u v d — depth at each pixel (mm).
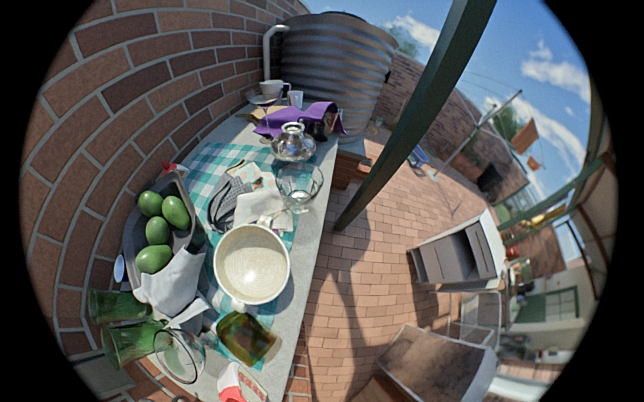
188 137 322
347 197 1420
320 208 302
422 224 1361
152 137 170
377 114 2551
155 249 122
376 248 1153
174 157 285
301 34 349
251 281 180
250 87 550
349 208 841
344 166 1161
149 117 133
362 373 438
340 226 1090
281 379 86
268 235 213
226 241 181
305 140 306
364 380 382
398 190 1595
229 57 290
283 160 305
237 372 67
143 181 175
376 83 612
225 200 221
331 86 596
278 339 143
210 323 123
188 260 121
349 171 1200
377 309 830
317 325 734
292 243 253
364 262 1072
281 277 185
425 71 176
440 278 670
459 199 1816
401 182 1691
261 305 176
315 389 329
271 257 211
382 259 1097
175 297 87
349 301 871
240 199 214
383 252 1136
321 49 406
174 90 171
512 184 1330
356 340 660
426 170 2030
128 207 125
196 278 139
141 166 158
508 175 1488
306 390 116
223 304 153
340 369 479
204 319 123
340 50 400
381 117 2469
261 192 249
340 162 1130
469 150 2146
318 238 266
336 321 765
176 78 151
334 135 471
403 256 1124
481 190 2373
